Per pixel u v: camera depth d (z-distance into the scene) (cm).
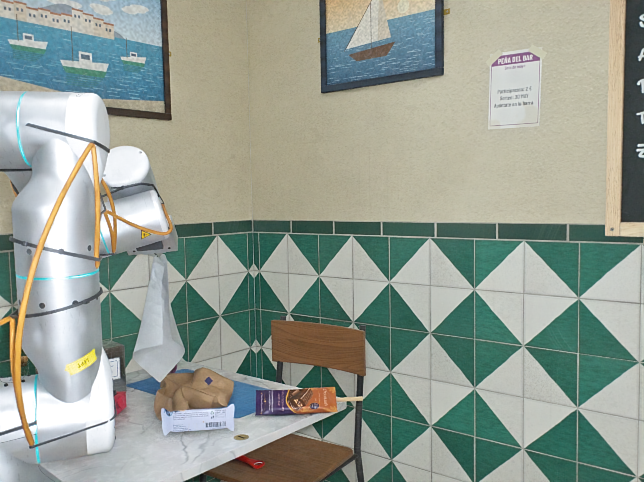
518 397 183.2
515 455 185.1
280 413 153.1
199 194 226.2
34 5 177.7
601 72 162.7
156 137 211.4
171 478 121.5
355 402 221.2
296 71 227.1
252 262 247.6
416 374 204.5
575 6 165.6
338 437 227.3
